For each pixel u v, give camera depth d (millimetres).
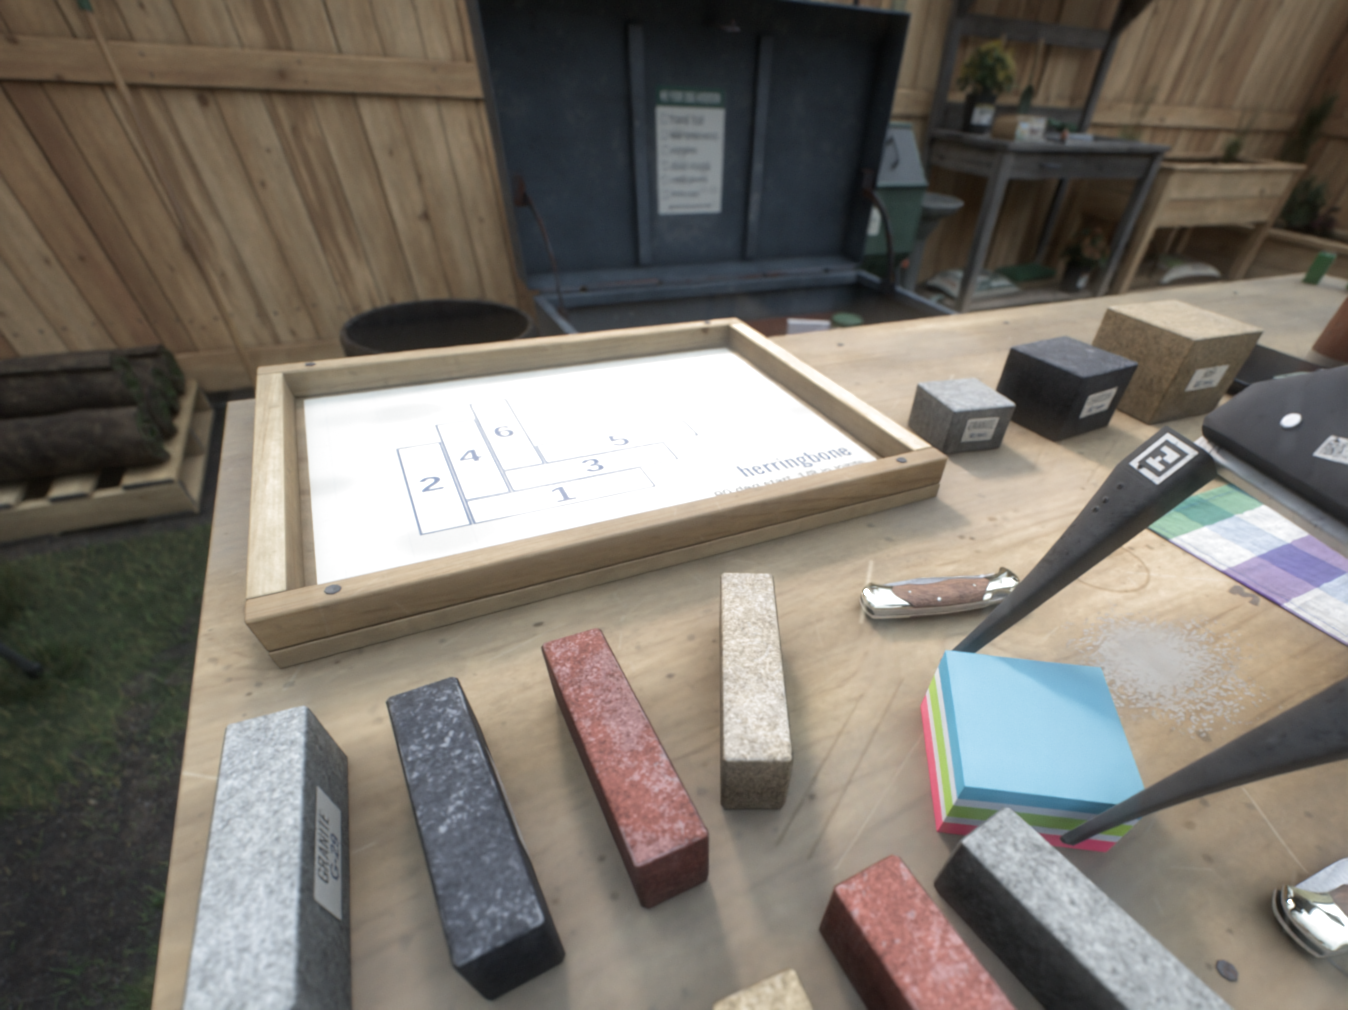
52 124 1798
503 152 1498
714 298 1991
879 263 2603
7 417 1671
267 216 2134
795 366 560
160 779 1204
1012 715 260
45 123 1791
